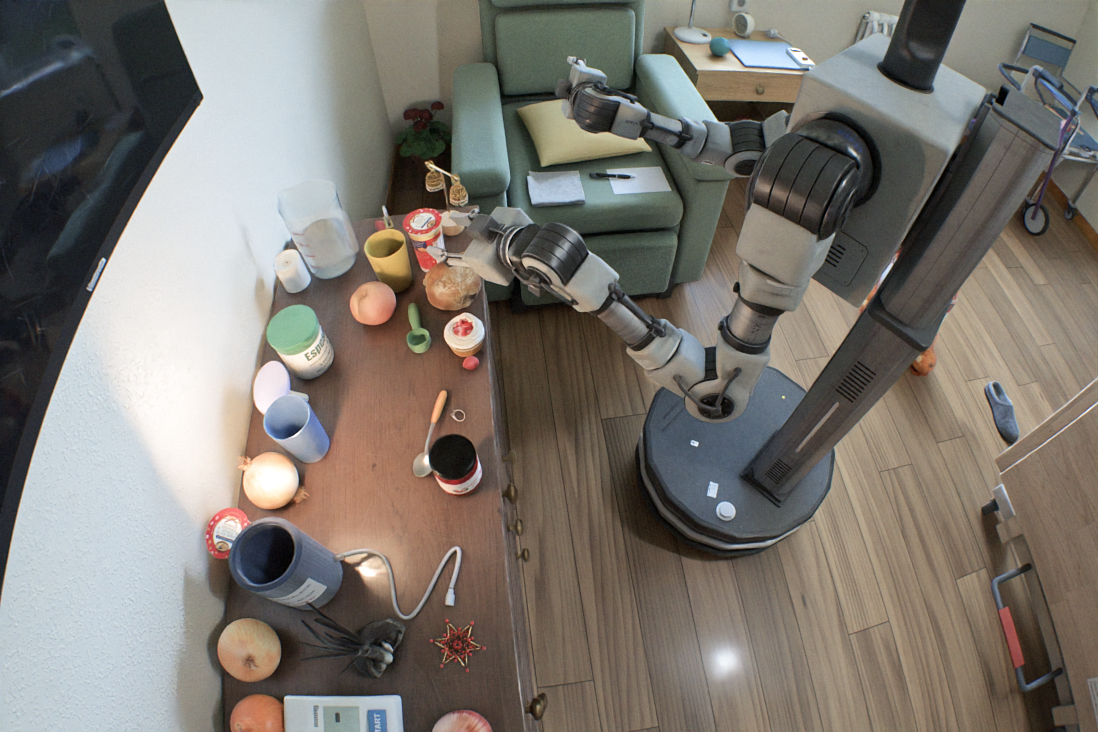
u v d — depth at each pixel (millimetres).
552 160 1551
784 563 1380
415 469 766
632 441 1606
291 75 1104
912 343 691
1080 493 935
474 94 1583
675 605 1328
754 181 536
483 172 1348
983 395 1674
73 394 432
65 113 347
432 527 723
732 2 1949
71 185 368
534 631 1295
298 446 715
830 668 1204
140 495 524
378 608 656
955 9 434
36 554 341
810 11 2013
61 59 328
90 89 379
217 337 761
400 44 1987
